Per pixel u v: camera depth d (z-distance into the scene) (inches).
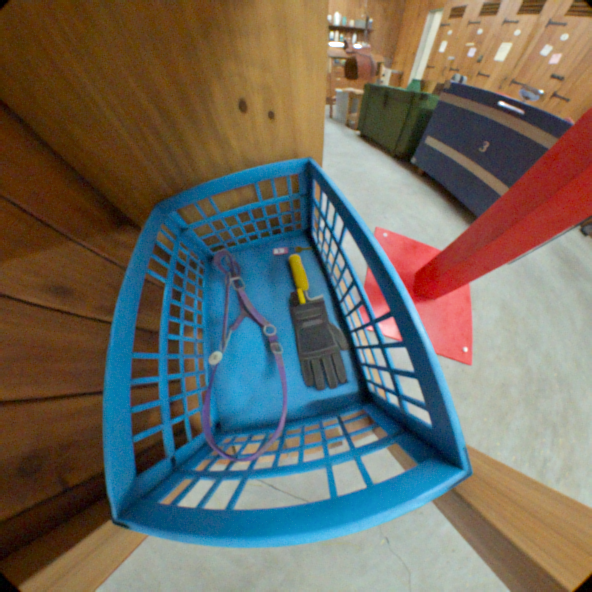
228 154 8.93
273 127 8.04
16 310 2.61
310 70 5.26
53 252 4.45
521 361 13.70
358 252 24.46
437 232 25.63
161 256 14.32
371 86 33.49
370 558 6.63
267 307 14.65
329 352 12.10
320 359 12.34
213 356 11.06
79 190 5.73
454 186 27.01
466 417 12.58
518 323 16.20
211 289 15.98
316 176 9.52
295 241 17.85
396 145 37.26
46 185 3.72
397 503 2.31
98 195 7.30
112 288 8.22
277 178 11.81
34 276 3.49
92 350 5.90
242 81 5.22
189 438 6.96
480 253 9.98
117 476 2.69
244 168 10.26
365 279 21.92
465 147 20.42
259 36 3.48
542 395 10.65
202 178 9.87
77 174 5.44
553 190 3.67
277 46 4.01
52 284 4.34
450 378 15.12
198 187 9.54
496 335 16.22
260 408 10.91
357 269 23.12
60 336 4.35
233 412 10.81
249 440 8.31
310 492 11.35
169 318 9.22
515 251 7.73
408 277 21.38
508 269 20.74
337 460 5.05
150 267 12.51
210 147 8.08
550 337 13.78
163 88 4.25
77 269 5.82
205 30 2.75
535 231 5.74
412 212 28.34
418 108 24.57
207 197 10.66
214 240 16.27
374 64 45.44
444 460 2.94
